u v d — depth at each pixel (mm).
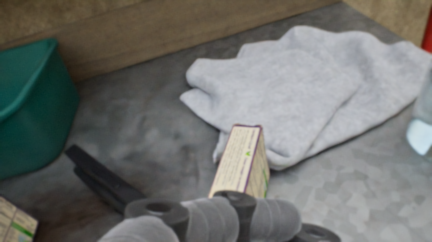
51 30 451
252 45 461
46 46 426
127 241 73
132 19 463
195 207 108
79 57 486
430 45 593
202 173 305
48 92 368
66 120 403
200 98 393
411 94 310
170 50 514
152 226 85
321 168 278
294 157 262
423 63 328
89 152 369
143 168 329
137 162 338
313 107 306
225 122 322
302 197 261
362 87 338
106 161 350
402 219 229
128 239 75
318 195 259
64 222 297
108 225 283
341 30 454
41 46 426
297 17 518
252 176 211
